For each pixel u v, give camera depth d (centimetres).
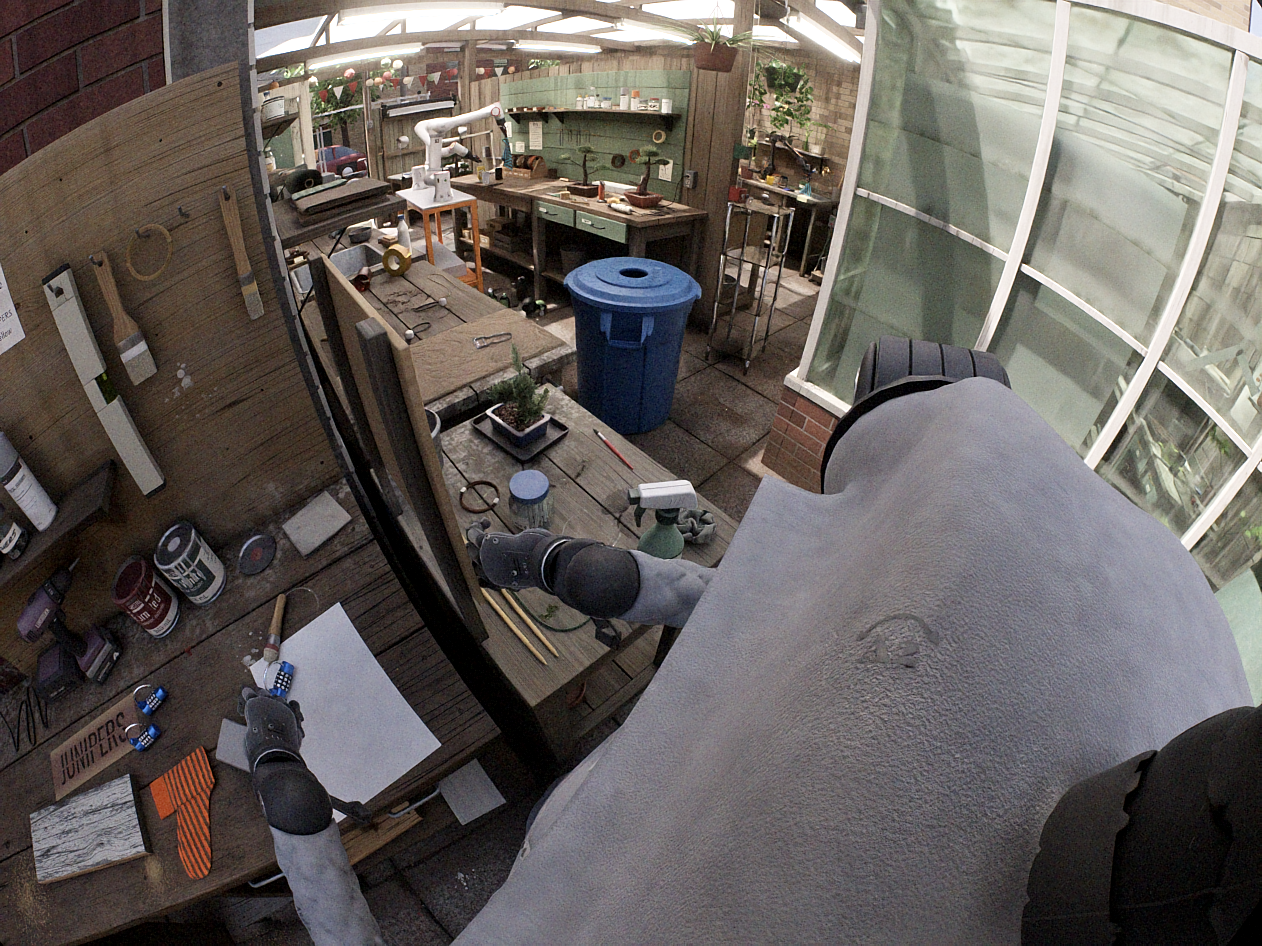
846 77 312.1
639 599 41.1
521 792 108.1
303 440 71.8
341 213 67.9
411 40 289.2
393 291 154.5
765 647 12.4
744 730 7.9
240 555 65.1
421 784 44.2
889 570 7.9
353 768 43.5
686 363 281.6
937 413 15.0
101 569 43.3
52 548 27.3
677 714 11.7
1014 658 5.1
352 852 69.0
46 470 30.1
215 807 31.8
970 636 5.6
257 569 63.9
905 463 15.2
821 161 391.5
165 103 24.5
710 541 81.5
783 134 392.3
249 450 63.6
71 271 24.3
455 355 118.5
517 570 49.5
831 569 13.7
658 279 191.8
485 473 91.5
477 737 50.2
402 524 80.4
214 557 59.3
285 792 22.9
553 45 385.5
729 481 208.3
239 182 40.7
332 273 45.2
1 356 18.1
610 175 302.3
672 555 67.3
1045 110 59.1
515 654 63.9
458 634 135.1
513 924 6.8
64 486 33.8
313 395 73.4
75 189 19.9
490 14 215.0
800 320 346.0
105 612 45.1
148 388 43.6
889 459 16.6
